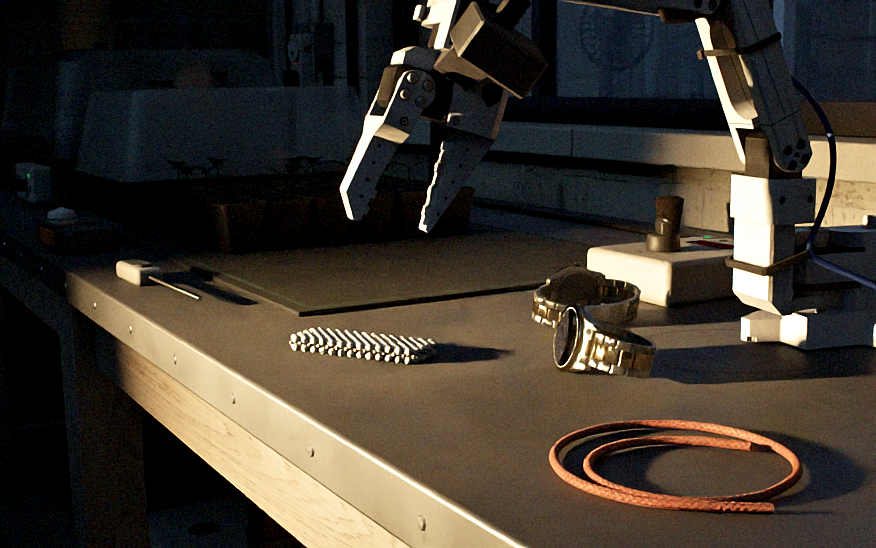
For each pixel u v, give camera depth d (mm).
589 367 669
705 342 765
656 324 824
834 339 738
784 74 692
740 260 748
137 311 898
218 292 975
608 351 657
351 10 2164
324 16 2302
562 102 1733
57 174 1653
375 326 831
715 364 706
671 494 485
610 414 603
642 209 1507
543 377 681
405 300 912
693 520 455
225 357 742
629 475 509
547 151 1612
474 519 464
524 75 576
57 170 1652
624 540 437
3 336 2227
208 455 912
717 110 1448
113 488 1260
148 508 1925
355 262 1101
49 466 2293
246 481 837
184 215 1268
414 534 512
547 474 513
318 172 1485
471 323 837
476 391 653
